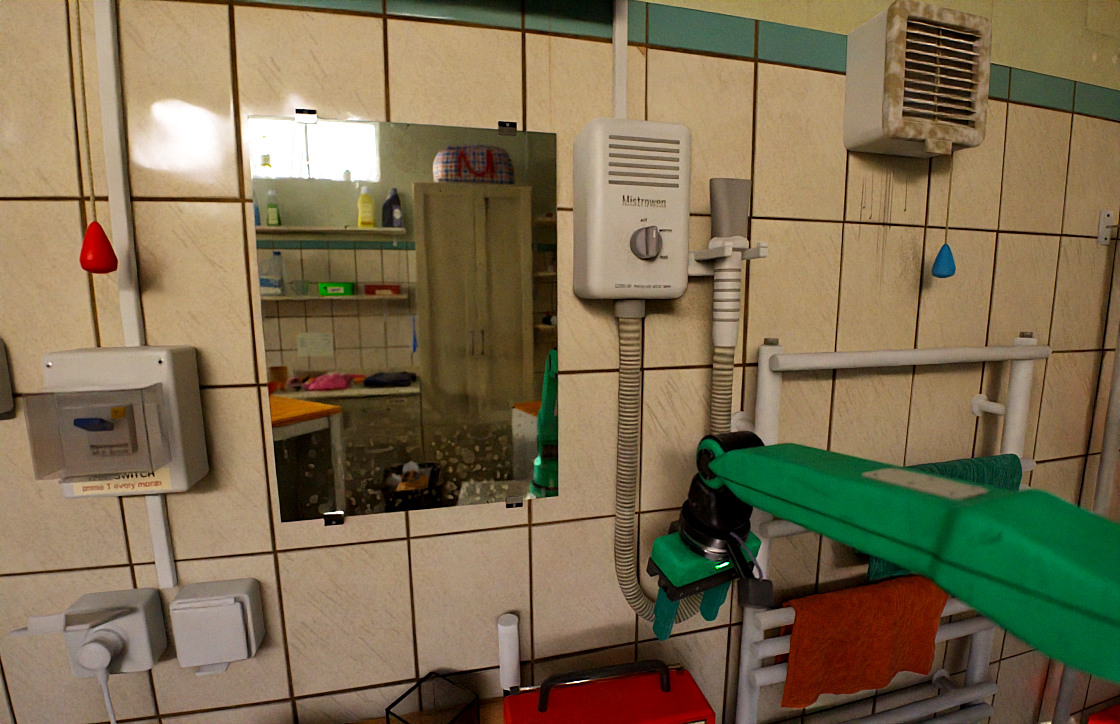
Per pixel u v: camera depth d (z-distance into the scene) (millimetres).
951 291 798
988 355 709
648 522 721
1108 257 881
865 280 753
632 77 627
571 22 600
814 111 694
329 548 618
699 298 691
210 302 549
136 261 526
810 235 719
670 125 562
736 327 620
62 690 563
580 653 726
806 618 685
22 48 473
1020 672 986
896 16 613
